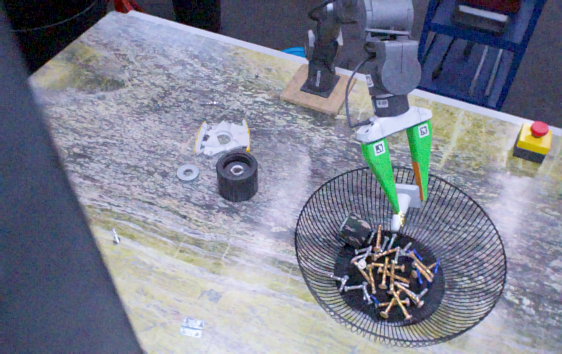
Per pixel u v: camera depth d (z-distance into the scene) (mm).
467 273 1064
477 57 2810
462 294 1033
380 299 1022
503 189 1213
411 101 1416
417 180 896
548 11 3376
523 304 1020
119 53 1547
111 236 1116
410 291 1027
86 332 158
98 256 151
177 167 1249
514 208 1176
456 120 1367
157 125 1344
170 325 984
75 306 148
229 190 1153
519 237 1124
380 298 1023
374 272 1062
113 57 1533
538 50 3092
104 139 1309
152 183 1215
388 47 730
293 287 1039
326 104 1383
